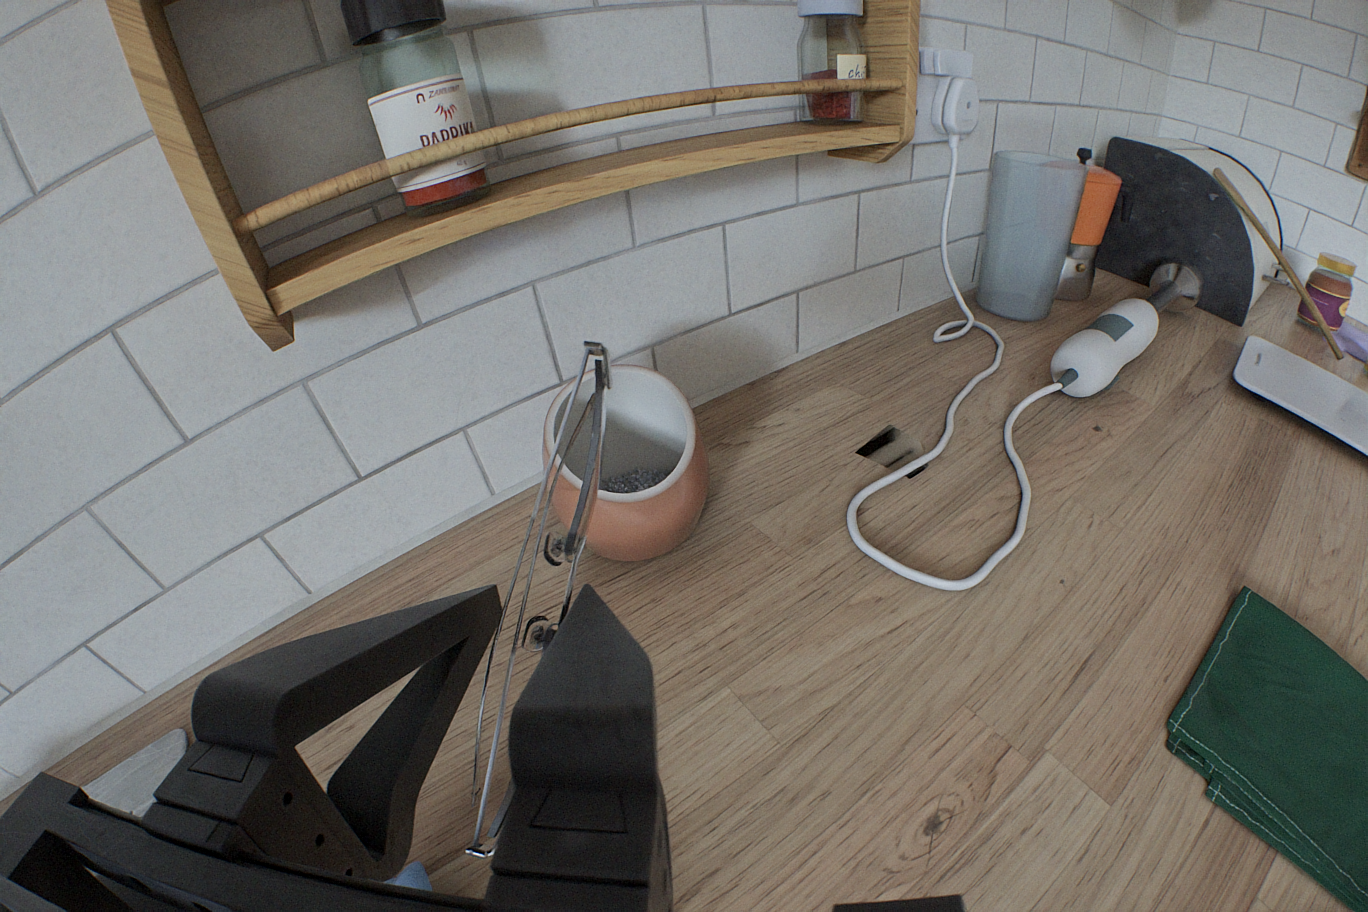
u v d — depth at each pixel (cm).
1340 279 43.9
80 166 14.2
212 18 14.1
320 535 32.6
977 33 36.6
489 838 22.7
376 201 23.8
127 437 22.0
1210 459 34.3
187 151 13.3
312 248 23.3
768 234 39.2
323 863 7.7
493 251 29.1
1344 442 32.9
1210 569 27.5
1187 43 52.5
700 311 40.2
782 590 30.8
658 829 6.7
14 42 8.9
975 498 34.1
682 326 40.1
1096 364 37.3
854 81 27.3
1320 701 19.9
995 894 18.6
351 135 21.1
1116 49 47.6
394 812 9.9
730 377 45.9
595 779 6.7
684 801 23.3
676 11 25.3
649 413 34.7
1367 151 38.3
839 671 26.9
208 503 26.8
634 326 37.7
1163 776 20.2
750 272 40.5
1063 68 45.0
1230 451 34.7
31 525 20.2
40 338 16.7
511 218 22.6
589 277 33.6
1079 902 17.6
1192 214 47.9
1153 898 16.9
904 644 27.4
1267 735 19.7
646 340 39.0
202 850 5.8
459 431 34.7
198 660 31.0
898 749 23.7
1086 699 23.7
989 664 25.9
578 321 35.1
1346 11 28.8
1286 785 17.8
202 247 19.9
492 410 35.2
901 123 30.9
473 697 28.1
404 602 33.4
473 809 23.7
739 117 31.9
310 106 19.2
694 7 25.6
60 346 17.6
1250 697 21.2
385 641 9.8
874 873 20.1
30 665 22.9
